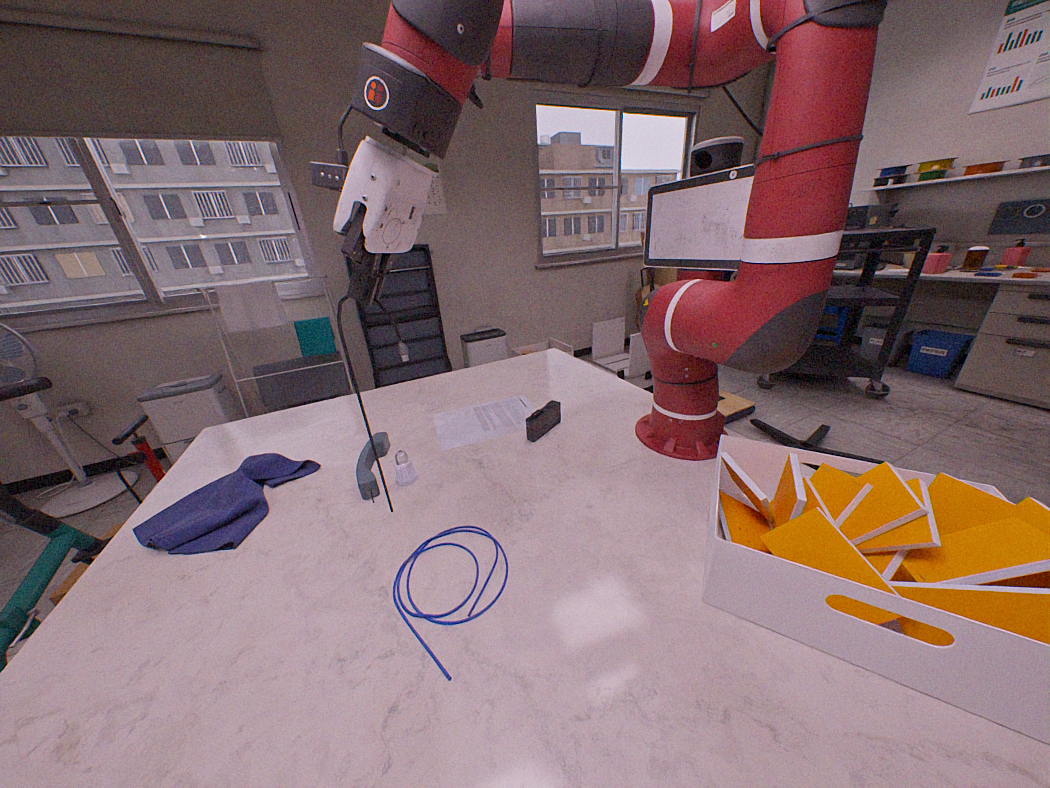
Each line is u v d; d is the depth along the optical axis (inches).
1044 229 85.36
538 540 22.40
